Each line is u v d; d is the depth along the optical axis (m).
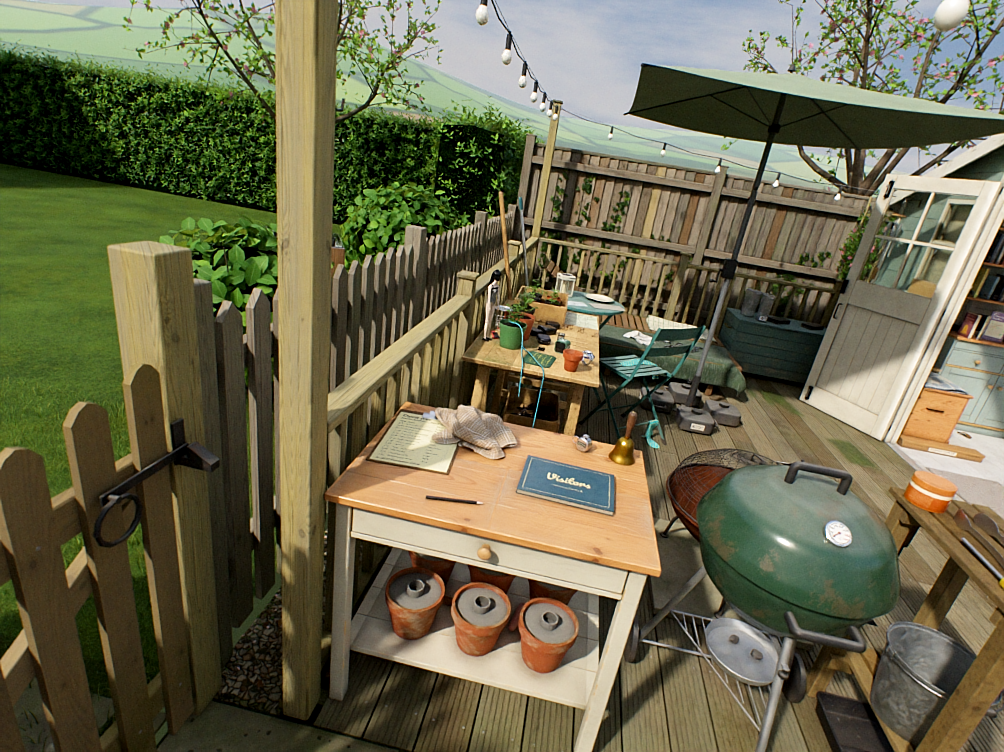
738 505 1.292
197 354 1.111
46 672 0.898
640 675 1.734
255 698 1.464
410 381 1.835
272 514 1.673
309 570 1.239
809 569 1.156
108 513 0.962
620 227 5.495
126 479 1.008
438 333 2.162
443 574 1.673
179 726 1.315
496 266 3.373
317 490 1.190
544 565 1.228
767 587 1.185
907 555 2.625
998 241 4.176
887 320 3.937
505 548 1.228
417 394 1.975
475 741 1.450
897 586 1.206
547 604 1.556
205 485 1.226
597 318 3.242
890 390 3.912
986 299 4.343
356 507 1.253
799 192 5.141
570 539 1.206
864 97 2.498
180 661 1.265
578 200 5.473
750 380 4.929
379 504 1.216
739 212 5.285
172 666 1.239
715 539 1.300
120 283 0.980
